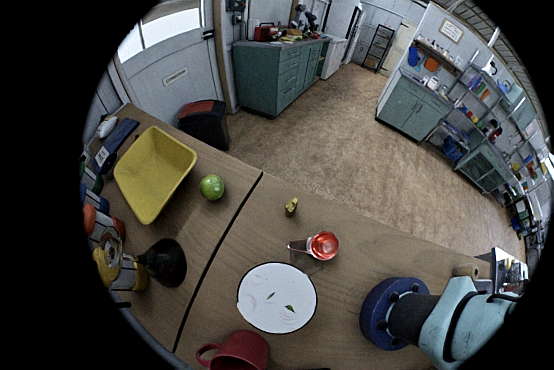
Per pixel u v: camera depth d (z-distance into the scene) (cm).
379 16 250.9
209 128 106.5
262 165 136.1
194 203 26.6
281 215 30.1
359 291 24.6
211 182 24.9
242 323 17.3
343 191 139.3
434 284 26.6
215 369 6.5
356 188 144.0
